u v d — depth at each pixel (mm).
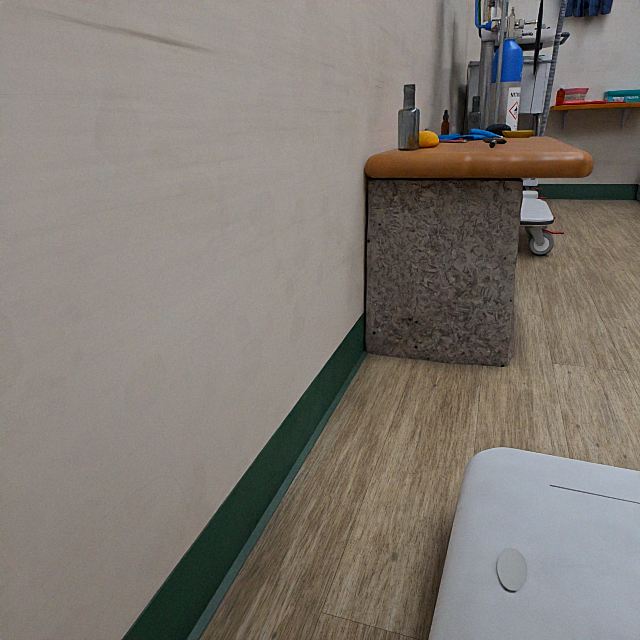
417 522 735
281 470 811
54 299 364
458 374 1160
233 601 622
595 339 1317
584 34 3245
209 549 607
